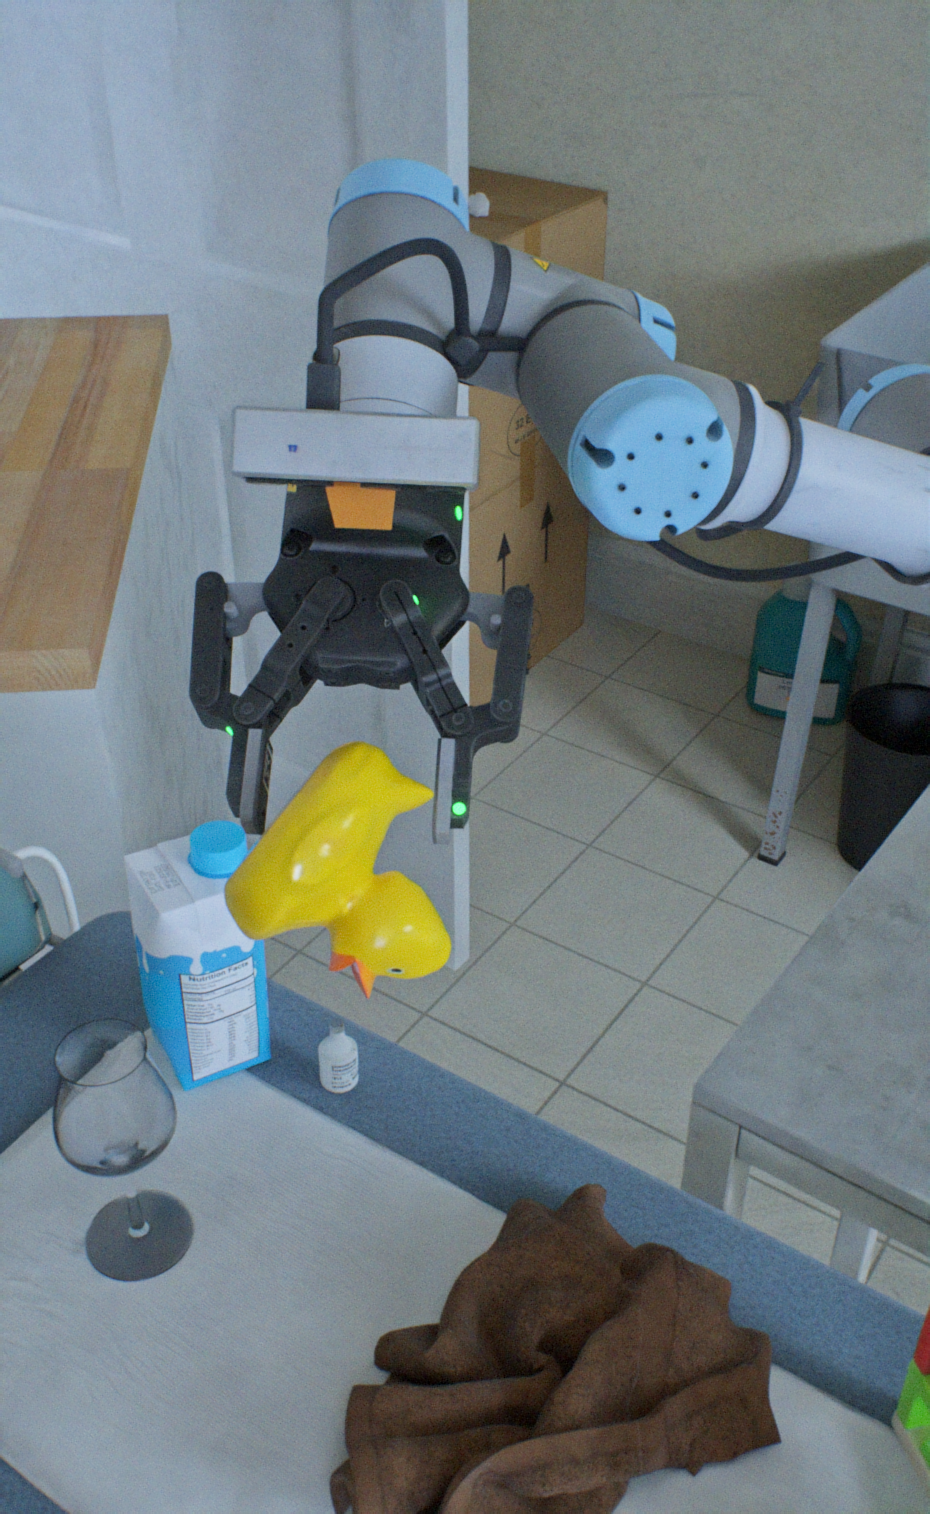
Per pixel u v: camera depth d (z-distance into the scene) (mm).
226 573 2057
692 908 2313
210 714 588
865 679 2783
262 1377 708
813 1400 702
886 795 2268
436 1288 749
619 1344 667
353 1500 633
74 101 1800
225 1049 844
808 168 2397
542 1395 663
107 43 1719
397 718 1985
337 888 540
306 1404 697
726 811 2513
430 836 2063
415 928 549
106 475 1408
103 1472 670
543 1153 822
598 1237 741
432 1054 2062
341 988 2166
